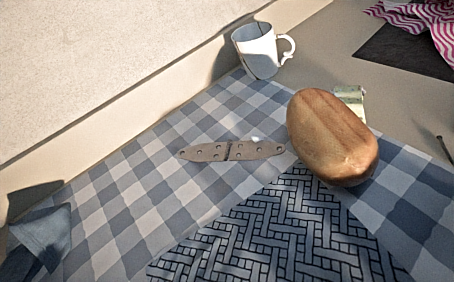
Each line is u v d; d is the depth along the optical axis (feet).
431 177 1.292
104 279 1.342
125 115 2.058
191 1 2.270
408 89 1.742
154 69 2.189
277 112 1.897
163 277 1.266
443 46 1.899
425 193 1.248
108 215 1.610
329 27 2.567
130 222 1.535
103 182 1.826
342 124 1.356
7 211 1.773
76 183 1.883
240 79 2.301
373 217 1.225
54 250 1.505
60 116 1.915
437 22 2.121
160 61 2.205
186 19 2.267
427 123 1.515
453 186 1.249
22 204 1.806
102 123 1.987
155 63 2.187
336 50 2.266
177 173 1.723
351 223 1.226
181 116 2.141
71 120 1.951
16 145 1.809
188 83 2.269
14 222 1.773
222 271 1.217
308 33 2.583
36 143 1.863
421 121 1.536
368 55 2.087
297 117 1.477
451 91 1.636
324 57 2.236
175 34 2.238
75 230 1.590
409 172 1.333
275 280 1.143
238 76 2.342
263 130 1.804
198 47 2.301
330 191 1.365
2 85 1.739
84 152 1.952
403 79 1.820
